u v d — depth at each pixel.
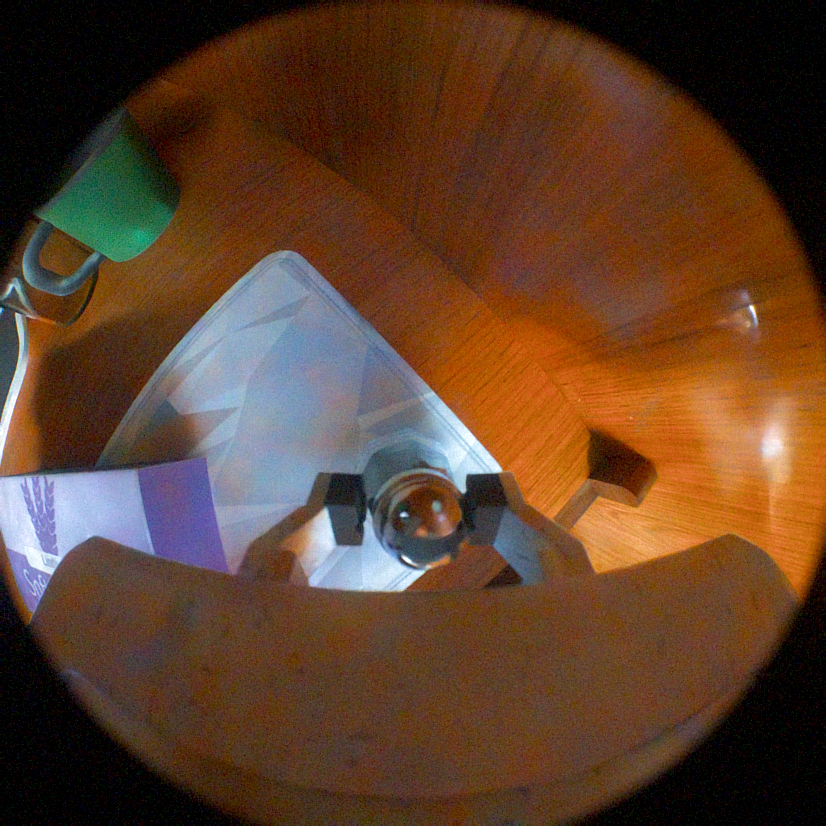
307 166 0.154
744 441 0.068
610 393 0.130
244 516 0.148
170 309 0.146
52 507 0.080
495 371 0.165
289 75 0.085
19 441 0.125
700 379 0.076
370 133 0.105
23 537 0.074
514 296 0.139
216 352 0.147
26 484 0.077
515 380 0.166
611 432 0.151
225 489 0.148
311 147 0.146
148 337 0.145
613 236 0.070
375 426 0.156
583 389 0.148
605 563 0.345
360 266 0.158
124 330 0.142
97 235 0.098
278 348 0.151
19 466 0.125
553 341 0.141
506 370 0.165
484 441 0.164
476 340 0.164
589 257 0.085
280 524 0.075
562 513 0.169
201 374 0.146
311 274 0.152
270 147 0.151
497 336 0.165
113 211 0.093
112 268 0.139
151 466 0.097
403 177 0.122
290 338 0.151
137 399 0.141
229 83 0.109
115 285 0.140
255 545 0.068
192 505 0.124
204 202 0.147
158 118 0.136
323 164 0.155
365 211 0.158
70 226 0.076
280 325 0.151
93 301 0.138
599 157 0.052
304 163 0.154
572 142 0.054
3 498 0.072
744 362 0.054
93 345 0.139
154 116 0.135
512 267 0.123
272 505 0.150
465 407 0.163
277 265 0.150
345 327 0.154
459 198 0.110
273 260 0.150
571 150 0.056
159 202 0.121
